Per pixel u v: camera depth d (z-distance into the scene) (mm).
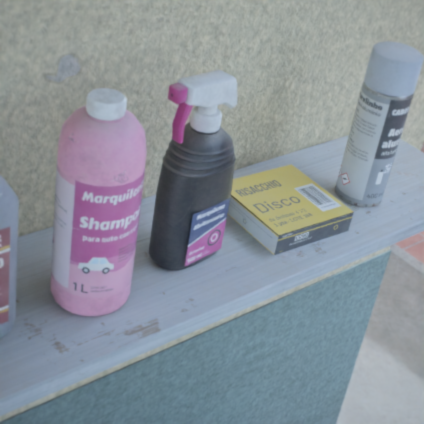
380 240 1131
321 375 1740
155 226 989
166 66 1036
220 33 1066
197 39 1046
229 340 1444
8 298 847
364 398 2612
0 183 783
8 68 894
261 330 1495
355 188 1175
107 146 812
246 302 998
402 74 1080
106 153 813
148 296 965
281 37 1142
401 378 2708
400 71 1078
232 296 987
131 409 1361
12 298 860
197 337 1377
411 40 1341
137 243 1044
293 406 1731
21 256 991
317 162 1272
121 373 1294
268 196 1117
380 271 1671
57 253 893
